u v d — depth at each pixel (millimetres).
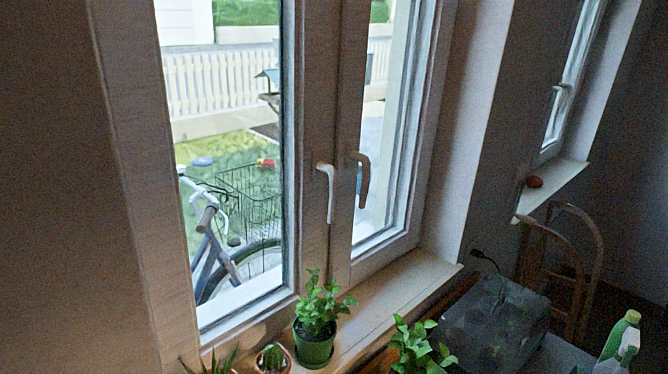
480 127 1130
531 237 1962
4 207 383
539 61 1235
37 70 365
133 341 537
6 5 335
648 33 2270
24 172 384
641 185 2495
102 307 489
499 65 1046
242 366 933
